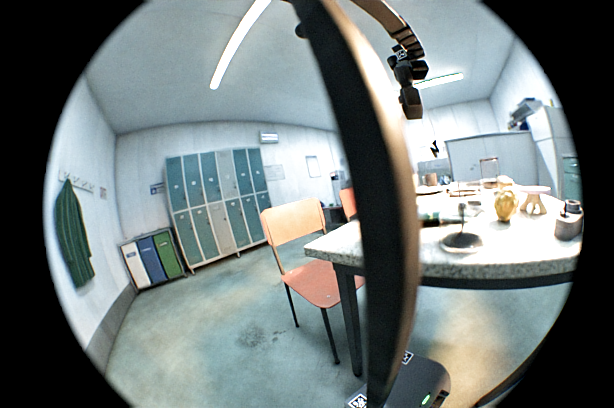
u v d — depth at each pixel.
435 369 0.259
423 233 0.274
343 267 0.356
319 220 0.991
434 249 0.203
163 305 1.079
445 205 0.282
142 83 0.748
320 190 4.626
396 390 0.249
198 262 2.013
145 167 1.689
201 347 0.648
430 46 1.058
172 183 1.792
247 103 2.426
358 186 0.095
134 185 1.549
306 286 0.672
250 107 2.602
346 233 0.406
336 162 5.239
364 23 0.912
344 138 0.093
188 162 1.966
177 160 1.832
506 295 0.397
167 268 1.670
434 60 1.354
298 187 4.081
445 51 1.039
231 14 0.558
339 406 0.300
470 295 0.617
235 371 0.507
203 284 1.636
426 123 3.725
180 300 1.230
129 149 1.400
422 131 3.912
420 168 4.259
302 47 1.338
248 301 1.257
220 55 1.081
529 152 0.657
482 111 2.224
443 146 3.568
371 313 0.109
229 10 0.498
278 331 0.863
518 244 0.096
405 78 0.275
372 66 0.073
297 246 2.633
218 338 0.767
